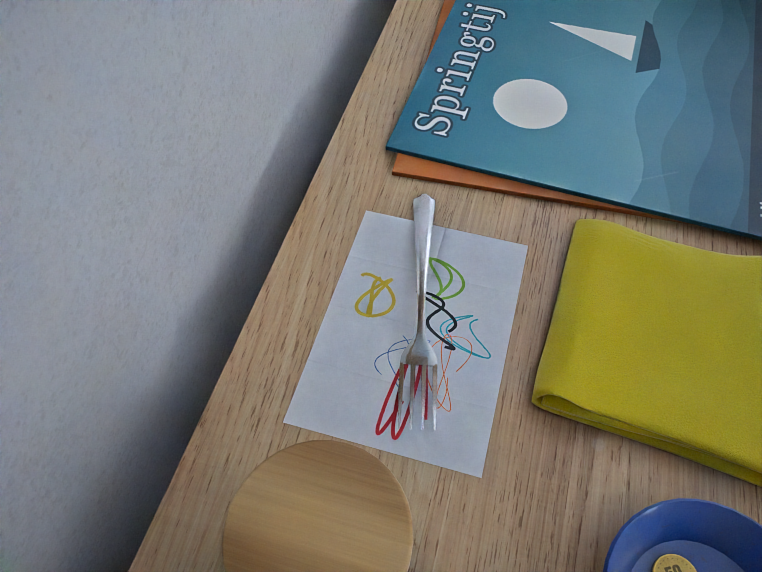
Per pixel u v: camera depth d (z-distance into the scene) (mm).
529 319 426
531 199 485
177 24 356
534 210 479
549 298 435
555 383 376
